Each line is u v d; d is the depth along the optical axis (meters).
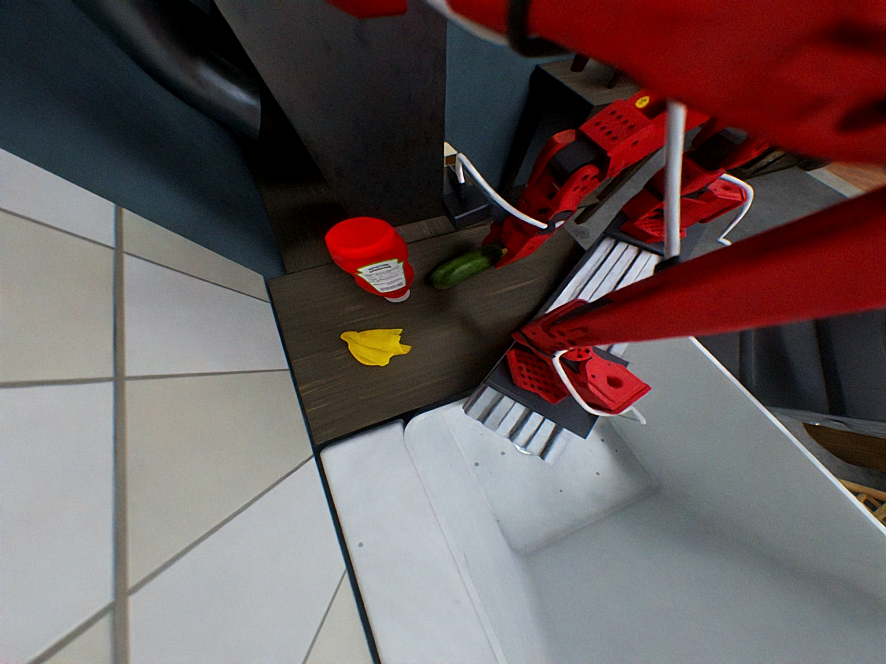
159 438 0.130
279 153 0.505
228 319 0.222
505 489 0.477
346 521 0.218
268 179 0.482
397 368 0.275
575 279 0.283
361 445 0.243
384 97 0.228
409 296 0.314
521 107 0.866
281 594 0.148
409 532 0.216
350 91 0.215
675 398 0.356
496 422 0.218
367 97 0.224
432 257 0.340
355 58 0.195
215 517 0.136
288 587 0.153
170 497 0.122
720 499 0.369
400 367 0.276
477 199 0.192
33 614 0.077
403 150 0.289
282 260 0.432
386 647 0.187
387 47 0.194
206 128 0.413
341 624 0.174
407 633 0.190
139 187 0.215
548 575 0.386
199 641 0.107
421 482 0.232
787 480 0.274
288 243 0.417
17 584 0.077
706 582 0.315
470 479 0.443
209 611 0.115
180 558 0.115
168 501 0.121
